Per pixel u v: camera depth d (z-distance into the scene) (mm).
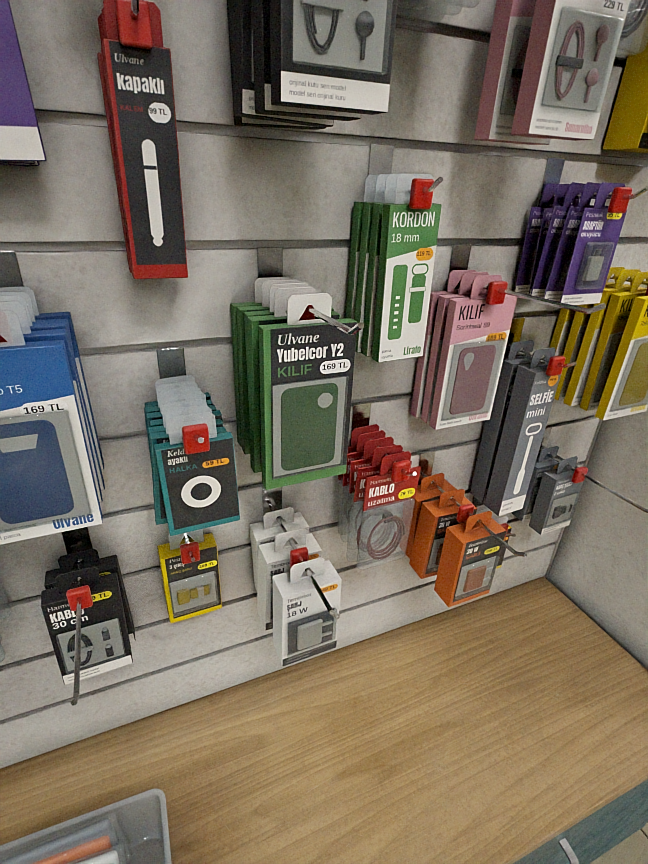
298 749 727
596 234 560
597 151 617
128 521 587
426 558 716
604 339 661
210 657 753
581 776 711
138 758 707
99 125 413
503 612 975
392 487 604
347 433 504
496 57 460
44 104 386
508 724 774
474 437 768
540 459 830
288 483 502
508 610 981
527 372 655
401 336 529
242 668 796
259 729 751
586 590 995
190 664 742
